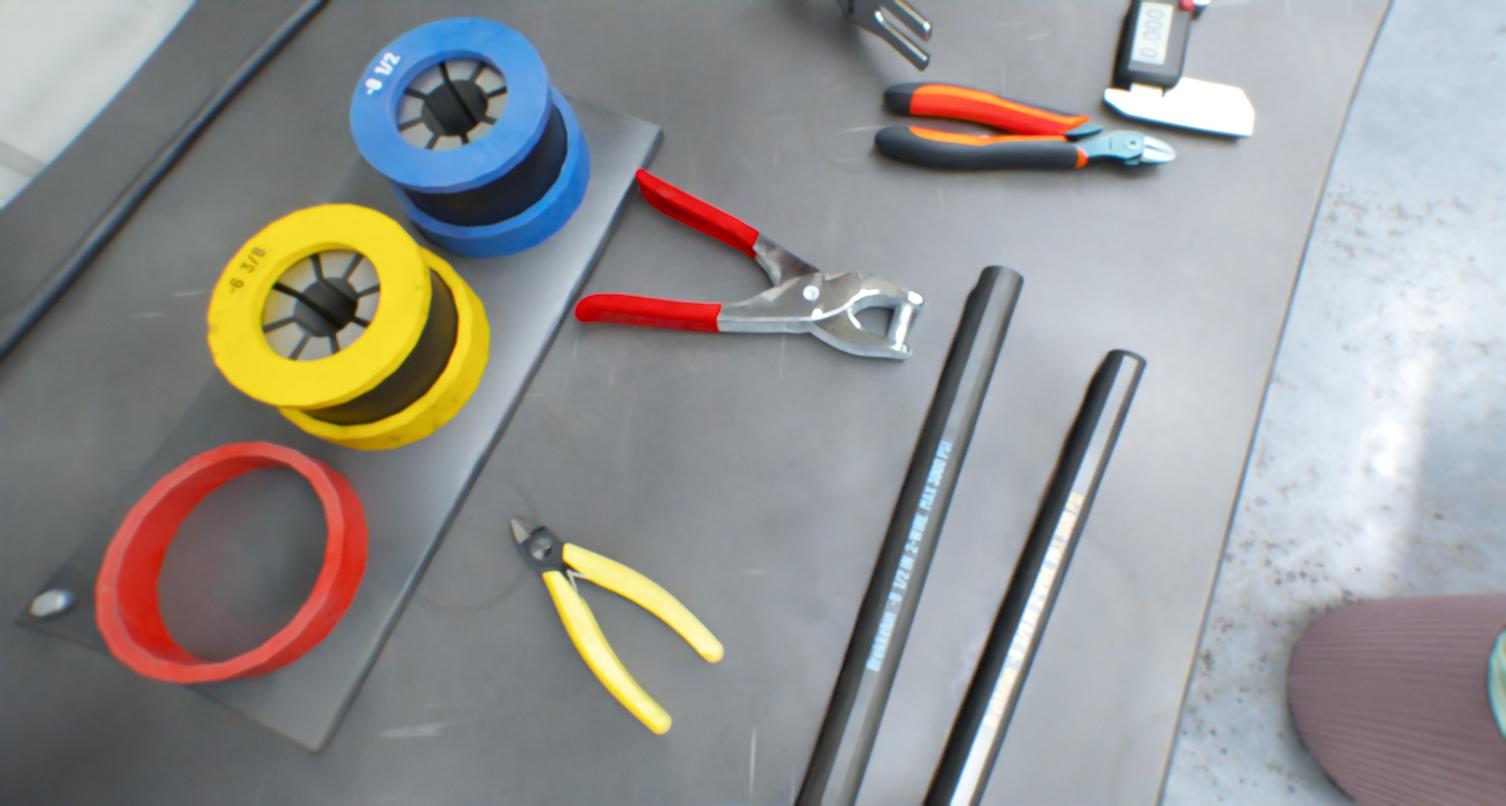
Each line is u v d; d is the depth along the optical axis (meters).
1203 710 1.130
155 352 0.455
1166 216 0.437
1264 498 1.217
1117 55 0.473
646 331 0.438
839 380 0.420
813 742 0.365
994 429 0.406
